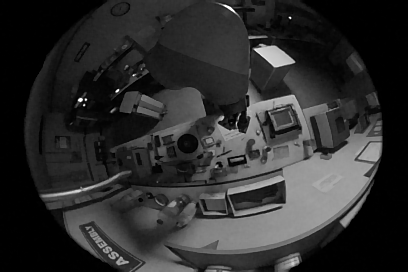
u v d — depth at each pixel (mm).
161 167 1113
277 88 1597
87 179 1880
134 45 999
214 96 170
